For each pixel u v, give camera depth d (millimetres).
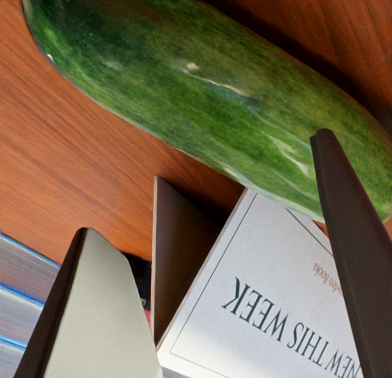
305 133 103
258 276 180
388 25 103
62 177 222
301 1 103
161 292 170
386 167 114
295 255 193
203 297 163
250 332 185
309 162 106
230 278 170
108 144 182
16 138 197
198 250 201
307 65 111
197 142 103
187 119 99
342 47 111
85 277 85
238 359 184
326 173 66
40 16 90
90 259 87
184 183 196
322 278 211
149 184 205
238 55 98
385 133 118
